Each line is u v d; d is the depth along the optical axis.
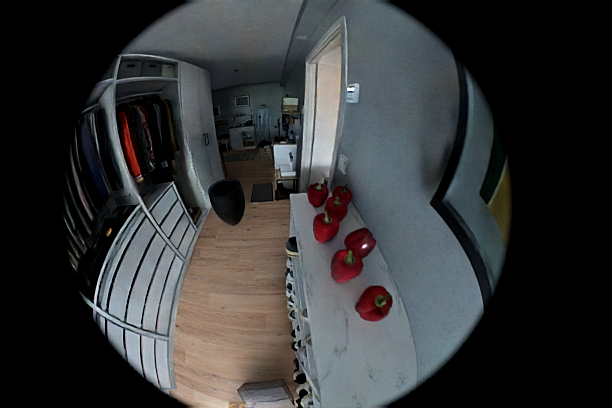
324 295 0.297
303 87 1.301
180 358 0.404
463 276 0.076
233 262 1.447
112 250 0.378
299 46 0.890
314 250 0.411
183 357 0.432
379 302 0.198
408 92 0.185
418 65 0.098
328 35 0.390
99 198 0.288
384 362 0.108
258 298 1.141
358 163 0.529
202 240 1.652
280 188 2.383
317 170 1.803
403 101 0.217
